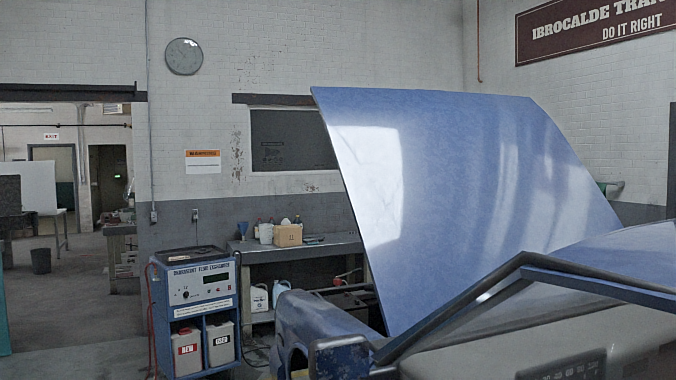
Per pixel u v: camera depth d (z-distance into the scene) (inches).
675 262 27.92
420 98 90.58
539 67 170.02
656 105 128.32
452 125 86.02
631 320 61.69
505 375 48.01
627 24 134.70
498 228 73.58
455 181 76.91
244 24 174.37
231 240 178.53
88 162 401.60
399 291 62.82
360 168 73.86
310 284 192.48
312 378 44.10
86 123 398.67
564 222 79.35
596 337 56.55
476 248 70.17
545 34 165.64
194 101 169.51
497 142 86.82
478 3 197.99
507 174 81.85
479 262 68.96
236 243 172.39
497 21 190.16
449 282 65.64
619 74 138.99
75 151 396.55
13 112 351.75
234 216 178.32
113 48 157.61
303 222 189.33
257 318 164.54
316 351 43.42
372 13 194.38
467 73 211.30
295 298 87.96
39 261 257.74
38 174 290.14
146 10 160.06
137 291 226.25
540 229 76.43
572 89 156.38
